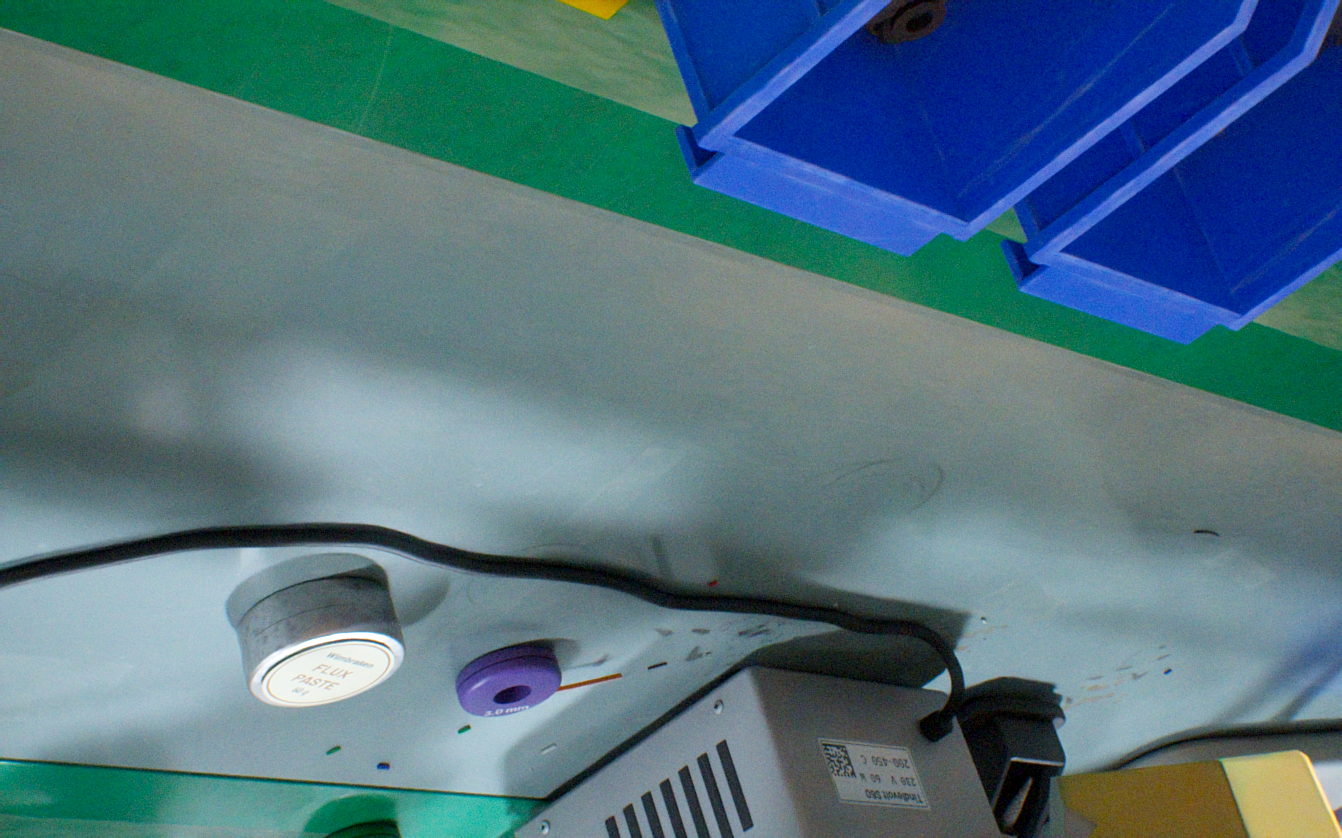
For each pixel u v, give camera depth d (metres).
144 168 0.671
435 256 0.746
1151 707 1.274
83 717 0.942
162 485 0.814
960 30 0.678
